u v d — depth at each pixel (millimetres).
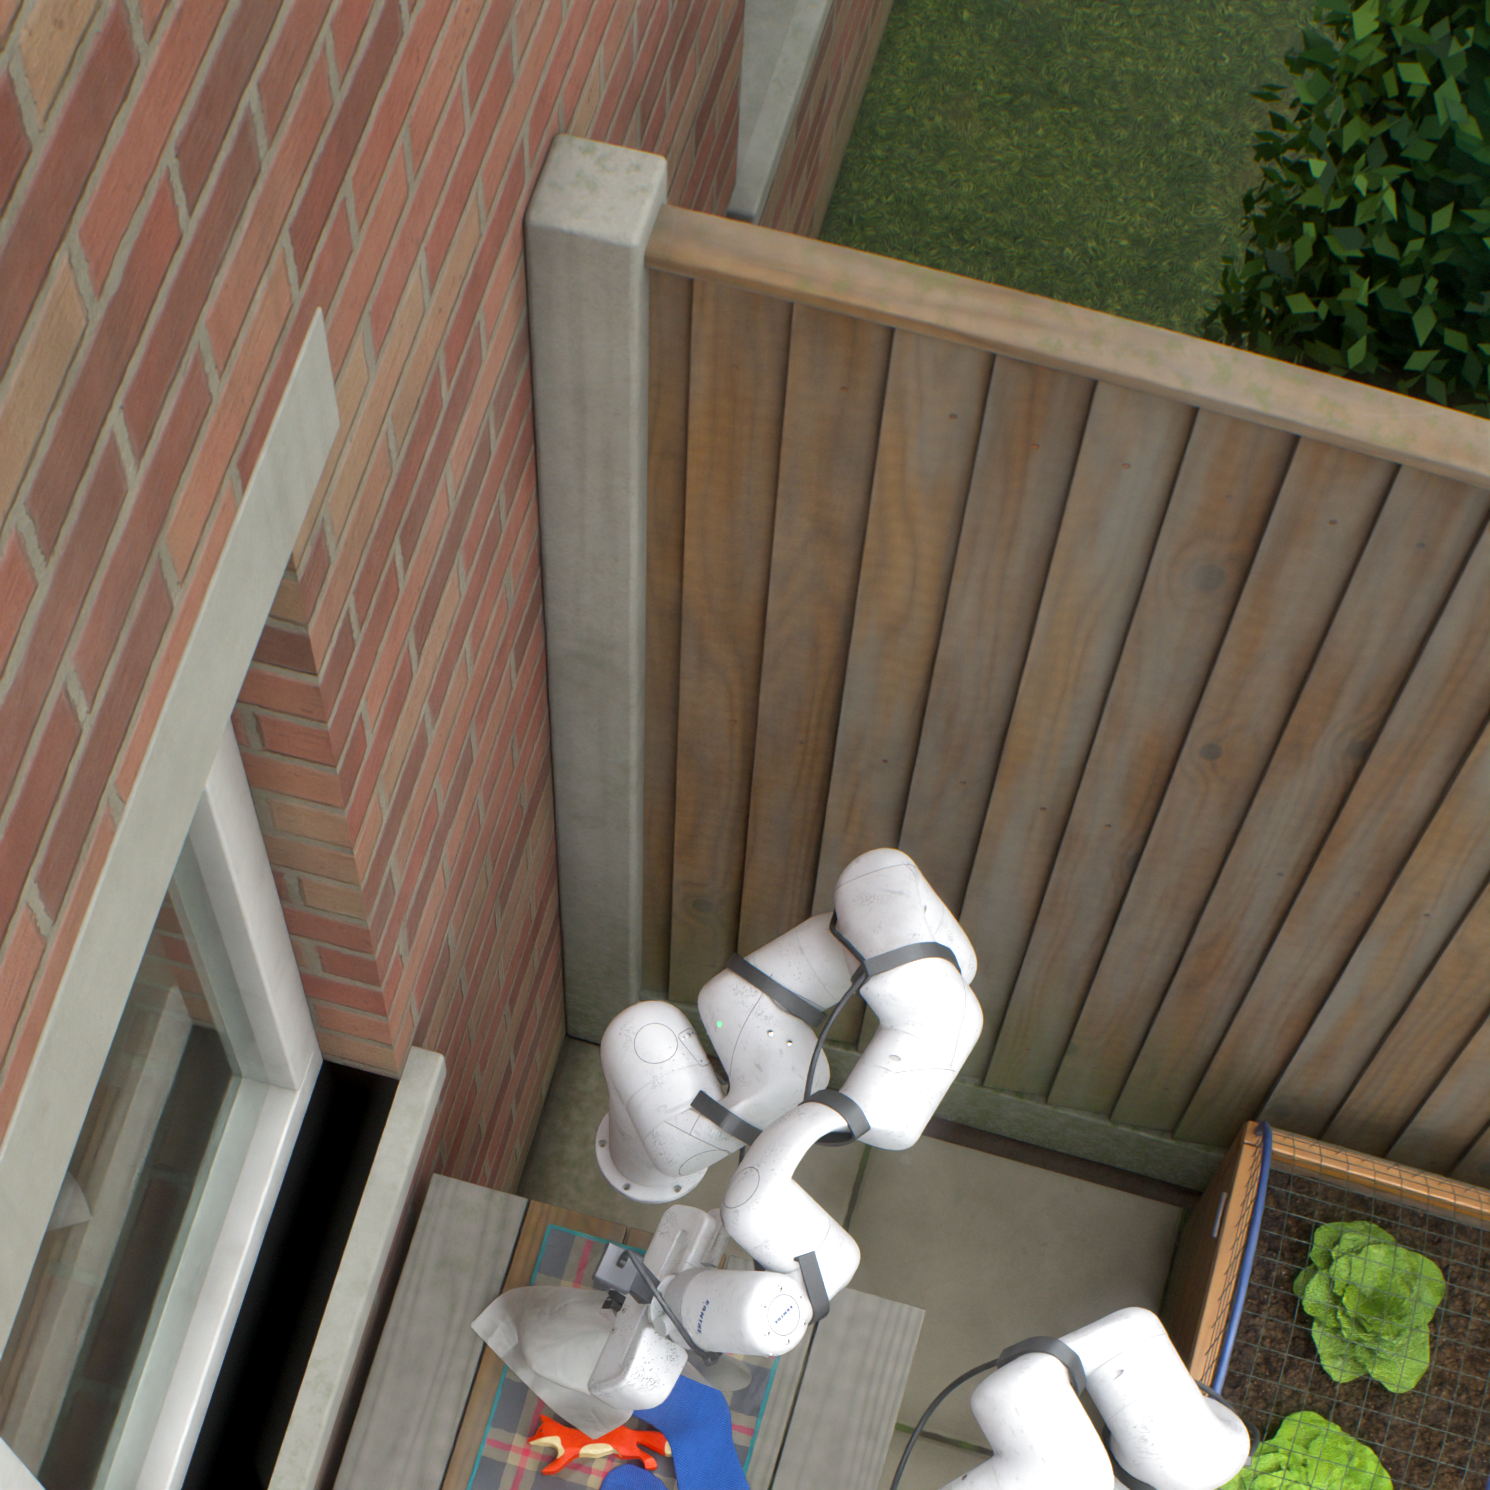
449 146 2044
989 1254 4064
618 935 3750
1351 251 2702
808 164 4103
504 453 2566
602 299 2428
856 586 2846
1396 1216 3645
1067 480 2562
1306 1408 3583
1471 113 2498
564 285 2423
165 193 1487
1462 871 3013
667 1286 2749
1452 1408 3310
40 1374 2877
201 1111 2942
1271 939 3310
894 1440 4001
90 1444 2859
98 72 1338
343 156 1789
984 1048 3861
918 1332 3158
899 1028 2700
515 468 2635
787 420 2584
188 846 2353
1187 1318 3691
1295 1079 3637
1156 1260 4059
